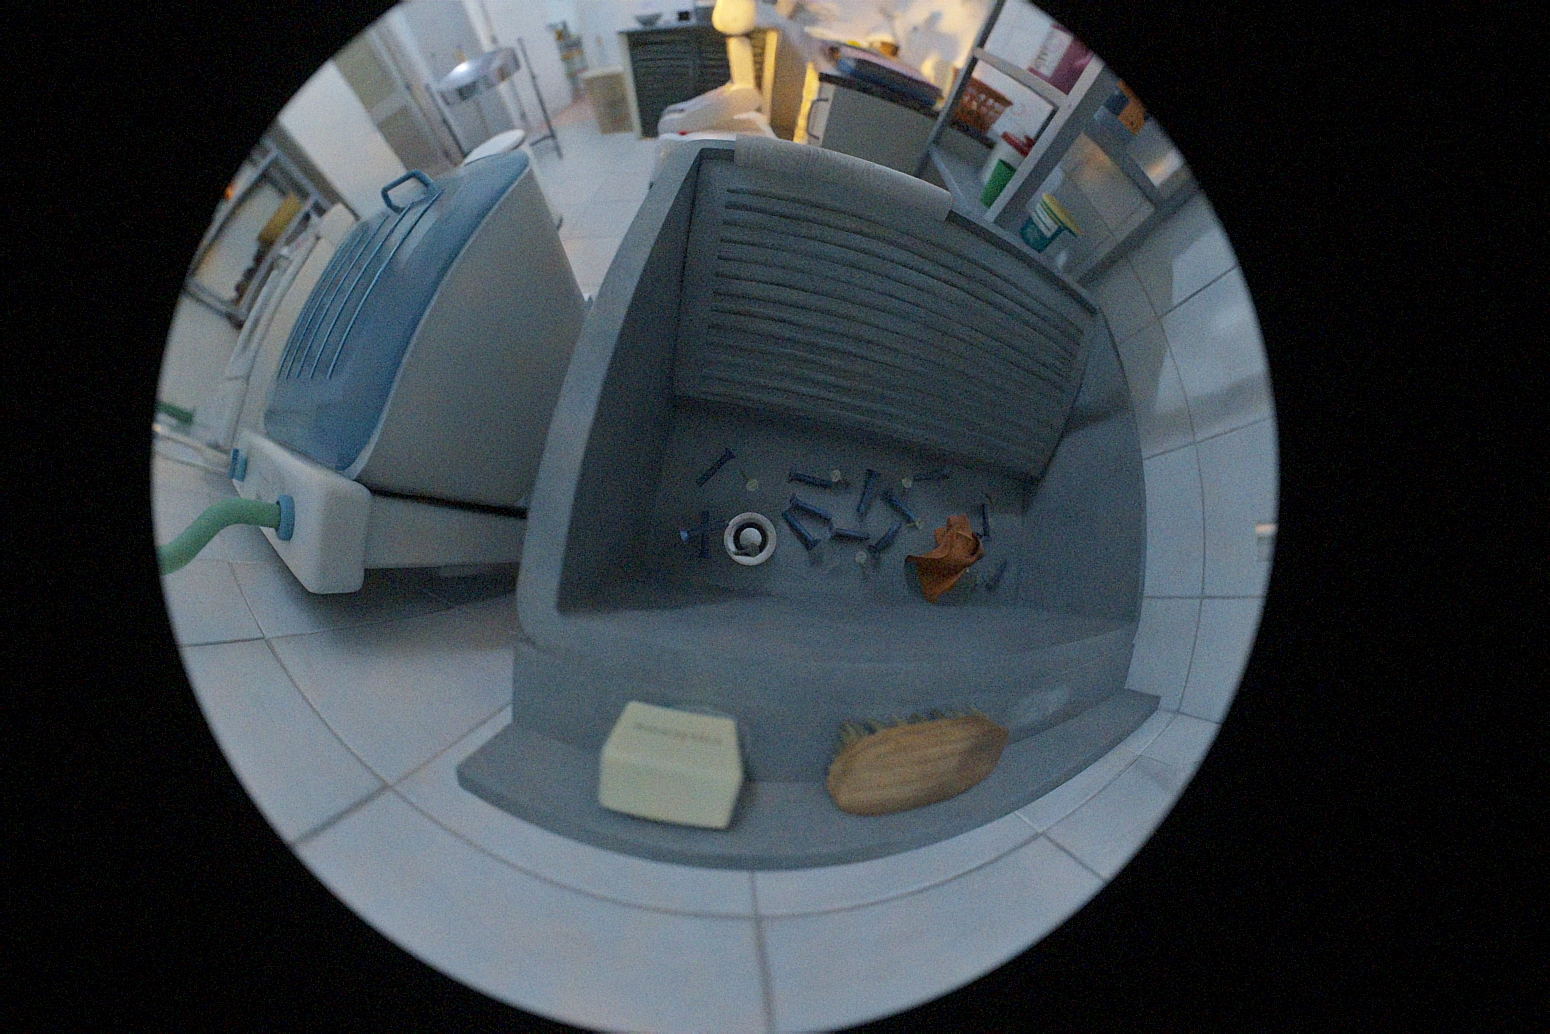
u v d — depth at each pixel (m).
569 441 0.204
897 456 0.481
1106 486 0.267
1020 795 0.088
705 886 0.079
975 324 0.331
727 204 0.308
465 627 0.320
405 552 0.252
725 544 0.455
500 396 0.368
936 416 0.410
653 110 1.296
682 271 0.358
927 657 0.191
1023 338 0.321
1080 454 0.329
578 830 0.095
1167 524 0.152
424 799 0.072
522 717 0.168
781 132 1.570
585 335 0.219
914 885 0.060
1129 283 0.183
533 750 0.145
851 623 0.311
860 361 0.391
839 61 0.355
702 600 0.342
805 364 0.403
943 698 0.170
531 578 0.187
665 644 0.182
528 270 0.345
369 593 0.264
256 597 0.089
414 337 0.202
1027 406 0.371
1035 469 0.419
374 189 0.792
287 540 0.115
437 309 0.220
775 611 0.340
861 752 0.133
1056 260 0.349
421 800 0.070
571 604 0.209
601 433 0.227
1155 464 0.184
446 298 0.227
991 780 0.117
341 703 0.091
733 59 0.640
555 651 0.179
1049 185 0.284
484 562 0.408
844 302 0.356
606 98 1.254
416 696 0.154
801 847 0.097
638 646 0.181
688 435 0.485
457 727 0.148
